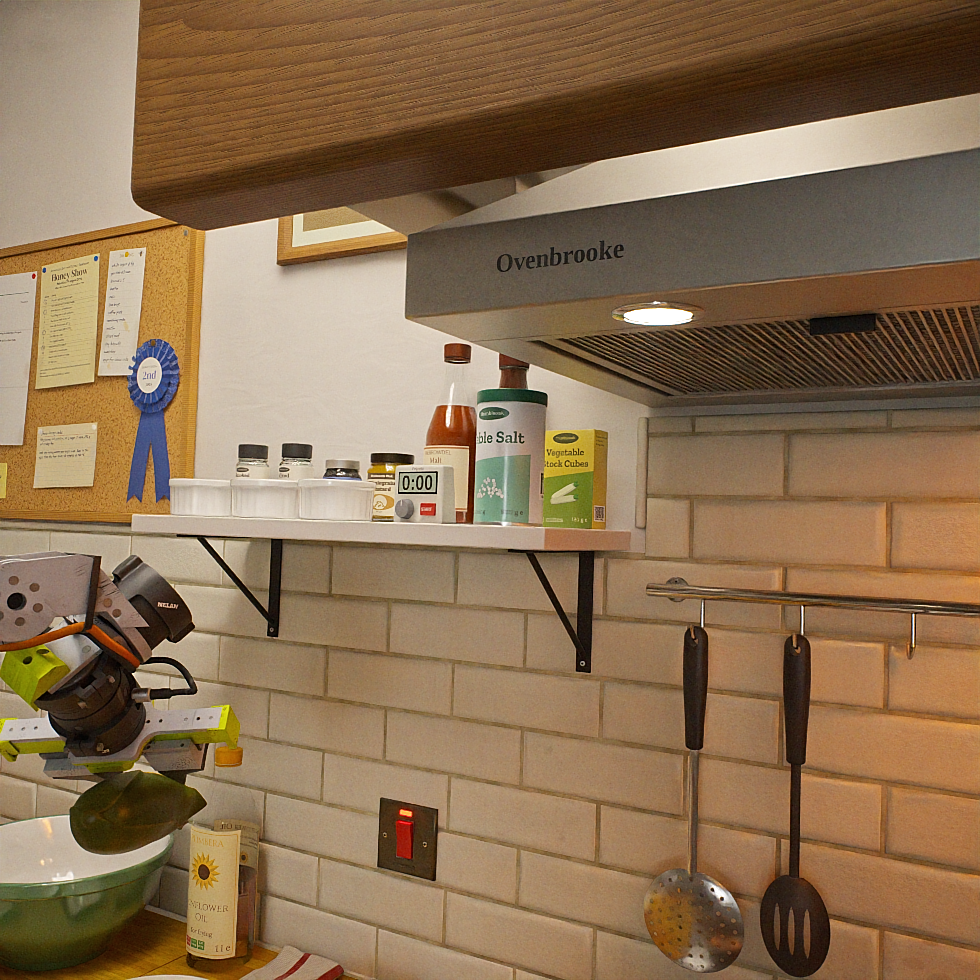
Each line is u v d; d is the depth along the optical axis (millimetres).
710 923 948
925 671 910
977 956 878
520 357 786
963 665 895
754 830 987
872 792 928
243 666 1349
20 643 658
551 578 1114
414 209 760
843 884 937
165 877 1403
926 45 420
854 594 946
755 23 451
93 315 1541
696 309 590
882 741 926
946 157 489
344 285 1305
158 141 657
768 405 1008
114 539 1499
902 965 907
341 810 1253
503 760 1133
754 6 451
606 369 853
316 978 1188
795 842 913
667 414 1063
